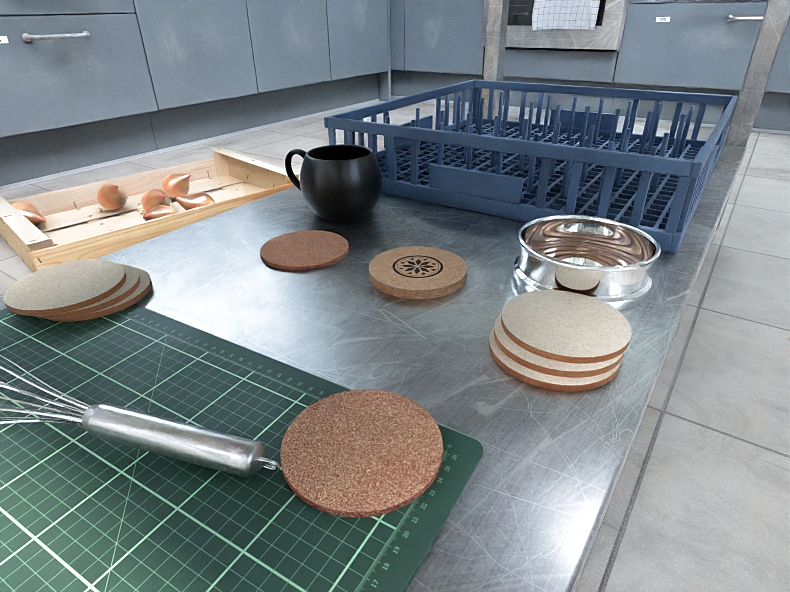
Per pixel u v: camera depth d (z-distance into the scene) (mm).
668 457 563
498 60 1158
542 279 466
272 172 1349
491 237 603
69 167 1584
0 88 1336
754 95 918
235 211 695
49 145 1523
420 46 2542
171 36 1666
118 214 1268
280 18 1997
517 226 631
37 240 922
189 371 384
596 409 345
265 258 552
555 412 343
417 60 2583
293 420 330
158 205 1111
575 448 315
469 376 377
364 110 817
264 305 473
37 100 1411
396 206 702
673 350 736
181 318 455
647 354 397
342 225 644
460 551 256
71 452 315
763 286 896
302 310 464
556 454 311
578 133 1018
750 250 1026
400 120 2260
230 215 682
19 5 1321
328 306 469
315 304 473
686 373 690
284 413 342
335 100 2469
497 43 1142
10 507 281
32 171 1505
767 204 1255
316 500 276
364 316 453
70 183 1505
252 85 1977
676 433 594
